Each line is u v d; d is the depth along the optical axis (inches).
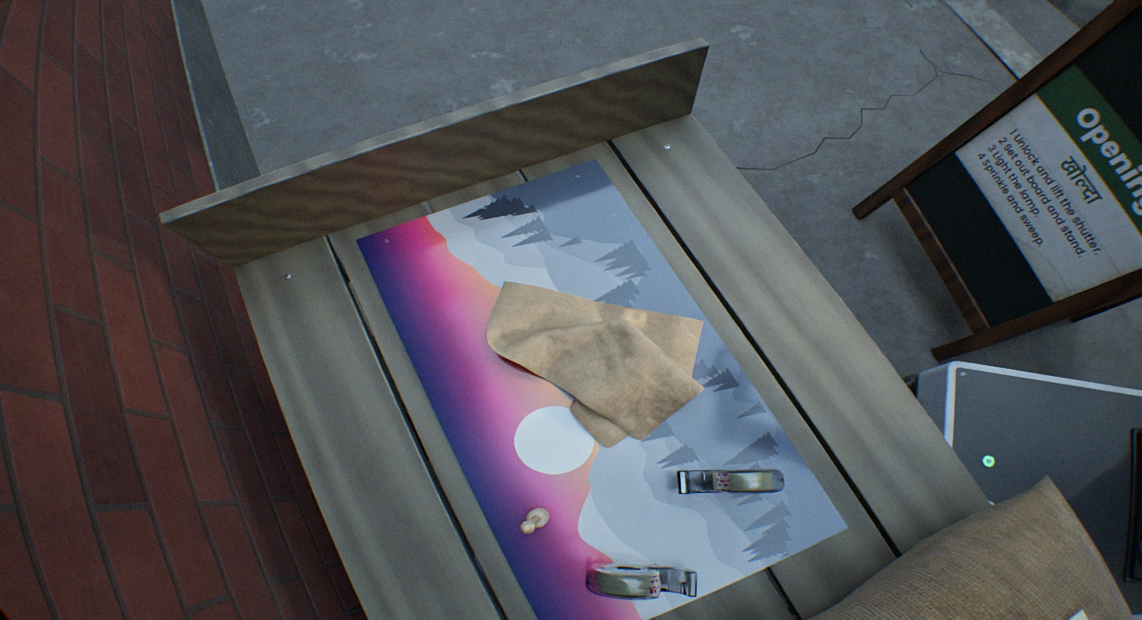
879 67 60.34
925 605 16.17
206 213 22.59
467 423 24.10
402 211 28.28
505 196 28.47
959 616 15.35
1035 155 36.43
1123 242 32.18
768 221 27.84
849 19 62.65
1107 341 48.26
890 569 19.46
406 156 24.55
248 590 21.85
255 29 60.74
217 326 31.95
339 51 59.74
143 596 16.43
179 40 48.54
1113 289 33.10
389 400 24.58
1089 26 30.41
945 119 58.16
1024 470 34.89
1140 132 29.70
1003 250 40.35
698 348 25.29
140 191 30.34
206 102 48.21
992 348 48.27
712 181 28.78
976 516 19.85
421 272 26.88
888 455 23.41
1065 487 34.34
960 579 16.39
